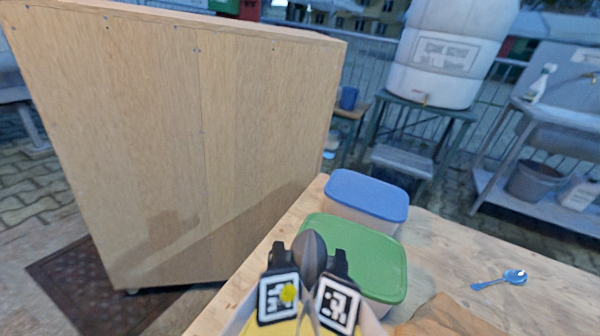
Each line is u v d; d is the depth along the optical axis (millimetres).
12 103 1803
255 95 698
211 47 614
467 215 1938
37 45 549
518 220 2001
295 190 914
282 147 805
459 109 1863
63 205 1475
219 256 1030
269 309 107
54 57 566
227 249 1016
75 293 1066
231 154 785
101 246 886
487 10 1501
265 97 707
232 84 671
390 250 416
